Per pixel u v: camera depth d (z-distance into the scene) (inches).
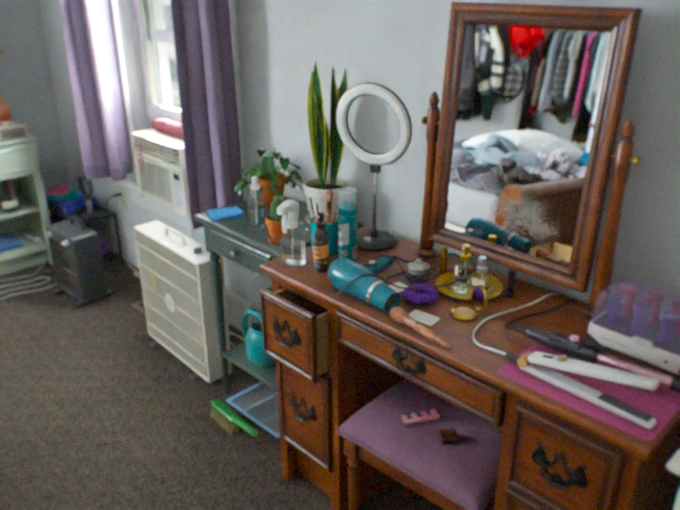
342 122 72.37
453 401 56.29
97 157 126.51
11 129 131.90
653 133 56.77
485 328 58.60
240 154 101.87
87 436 91.15
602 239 57.45
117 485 82.42
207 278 95.67
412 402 68.80
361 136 82.75
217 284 92.24
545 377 50.61
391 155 70.94
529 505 53.23
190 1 89.84
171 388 101.53
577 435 47.97
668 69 54.46
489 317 60.05
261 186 88.27
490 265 73.65
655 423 45.54
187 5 90.11
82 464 85.98
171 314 106.23
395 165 79.91
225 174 97.80
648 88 56.03
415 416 66.13
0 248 138.55
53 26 141.31
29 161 135.07
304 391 73.33
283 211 67.30
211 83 92.14
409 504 79.19
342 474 74.26
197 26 91.16
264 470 84.74
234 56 95.92
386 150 80.29
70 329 118.49
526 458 52.22
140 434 91.48
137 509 78.72
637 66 56.18
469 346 55.82
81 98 121.87
